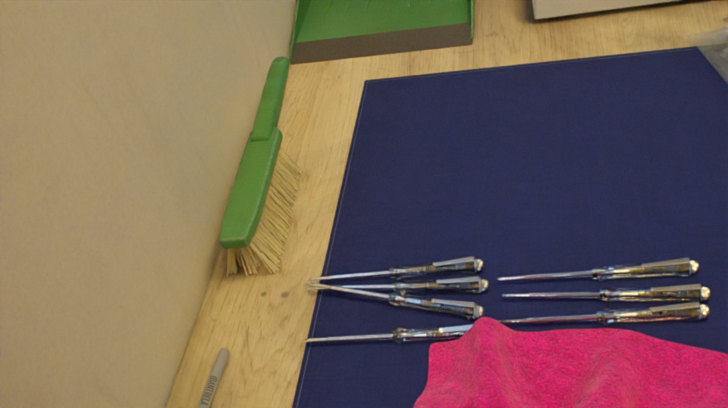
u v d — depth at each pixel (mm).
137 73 649
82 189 563
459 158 798
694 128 760
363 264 716
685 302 615
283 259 744
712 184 701
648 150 750
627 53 872
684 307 594
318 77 968
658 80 825
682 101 793
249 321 695
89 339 559
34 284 504
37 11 526
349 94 927
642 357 579
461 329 622
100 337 572
